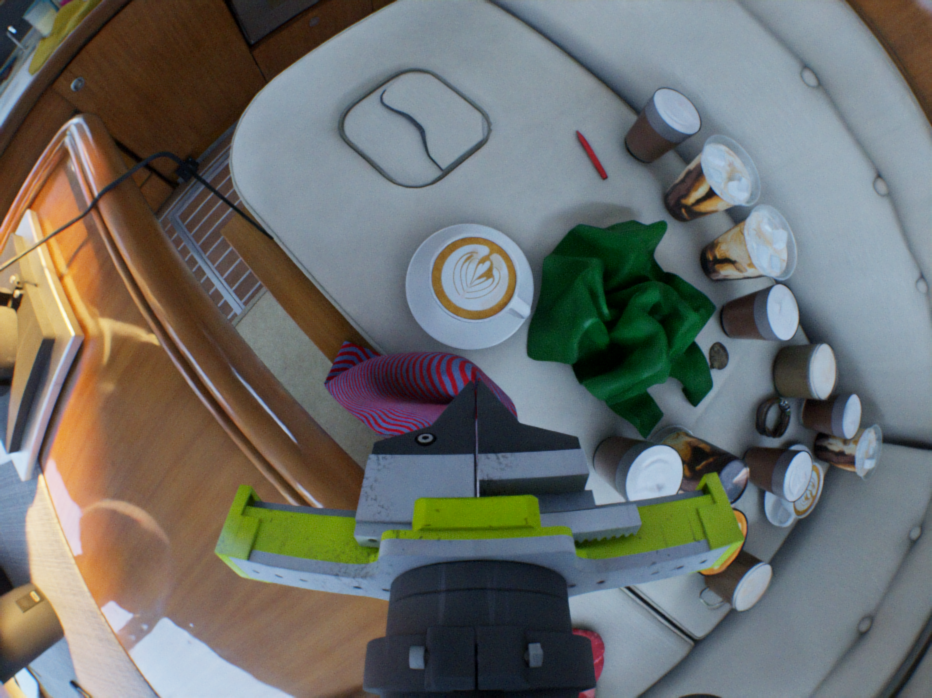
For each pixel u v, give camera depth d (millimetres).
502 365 477
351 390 480
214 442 205
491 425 153
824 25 172
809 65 243
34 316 160
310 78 472
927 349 294
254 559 109
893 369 383
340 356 580
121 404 198
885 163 227
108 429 195
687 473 404
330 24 985
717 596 503
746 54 301
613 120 509
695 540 109
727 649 453
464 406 169
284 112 467
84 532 186
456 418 160
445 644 67
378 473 129
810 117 295
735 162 391
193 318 196
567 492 131
